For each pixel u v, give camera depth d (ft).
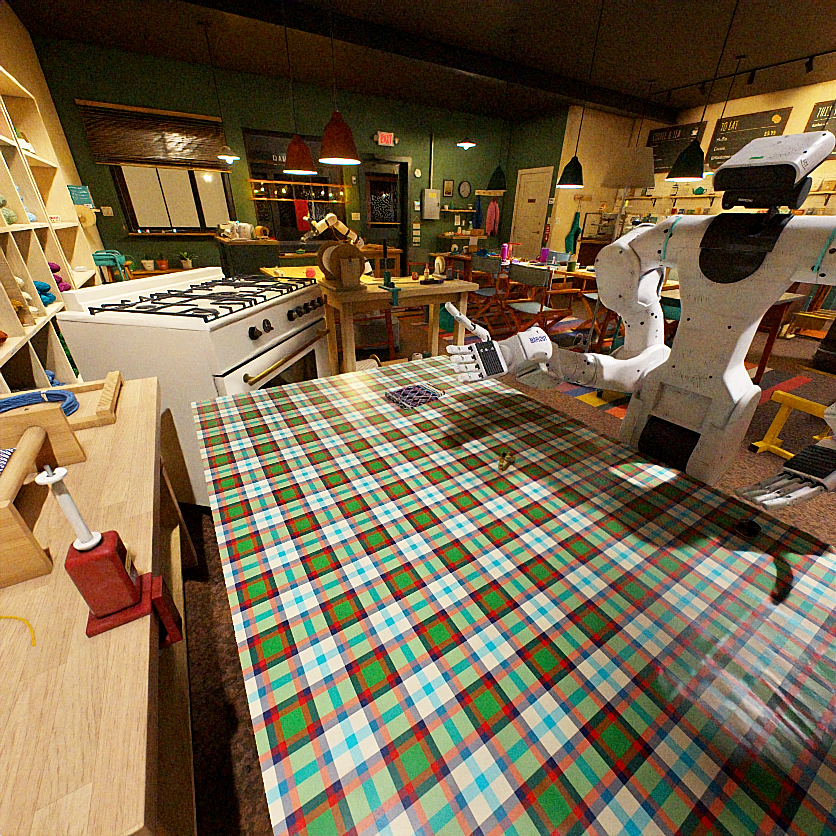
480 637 1.595
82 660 1.477
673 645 1.581
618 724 1.329
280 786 1.168
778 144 2.018
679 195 23.149
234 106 17.934
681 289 2.545
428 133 22.963
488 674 1.467
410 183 23.621
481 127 24.490
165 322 4.019
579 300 21.231
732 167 2.082
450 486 2.487
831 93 17.224
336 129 7.568
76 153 15.997
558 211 24.259
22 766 1.193
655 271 2.944
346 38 12.888
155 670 1.531
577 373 2.986
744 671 1.495
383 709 1.356
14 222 5.582
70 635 1.563
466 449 2.889
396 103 21.391
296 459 2.727
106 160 16.498
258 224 20.683
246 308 4.620
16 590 1.742
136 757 1.219
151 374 4.378
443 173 24.481
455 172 24.866
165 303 4.461
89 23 13.378
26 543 1.721
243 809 2.850
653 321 3.007
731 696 1.415
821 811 1.142
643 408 3.073
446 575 1.868
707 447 2.714
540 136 23.853
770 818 1.126
